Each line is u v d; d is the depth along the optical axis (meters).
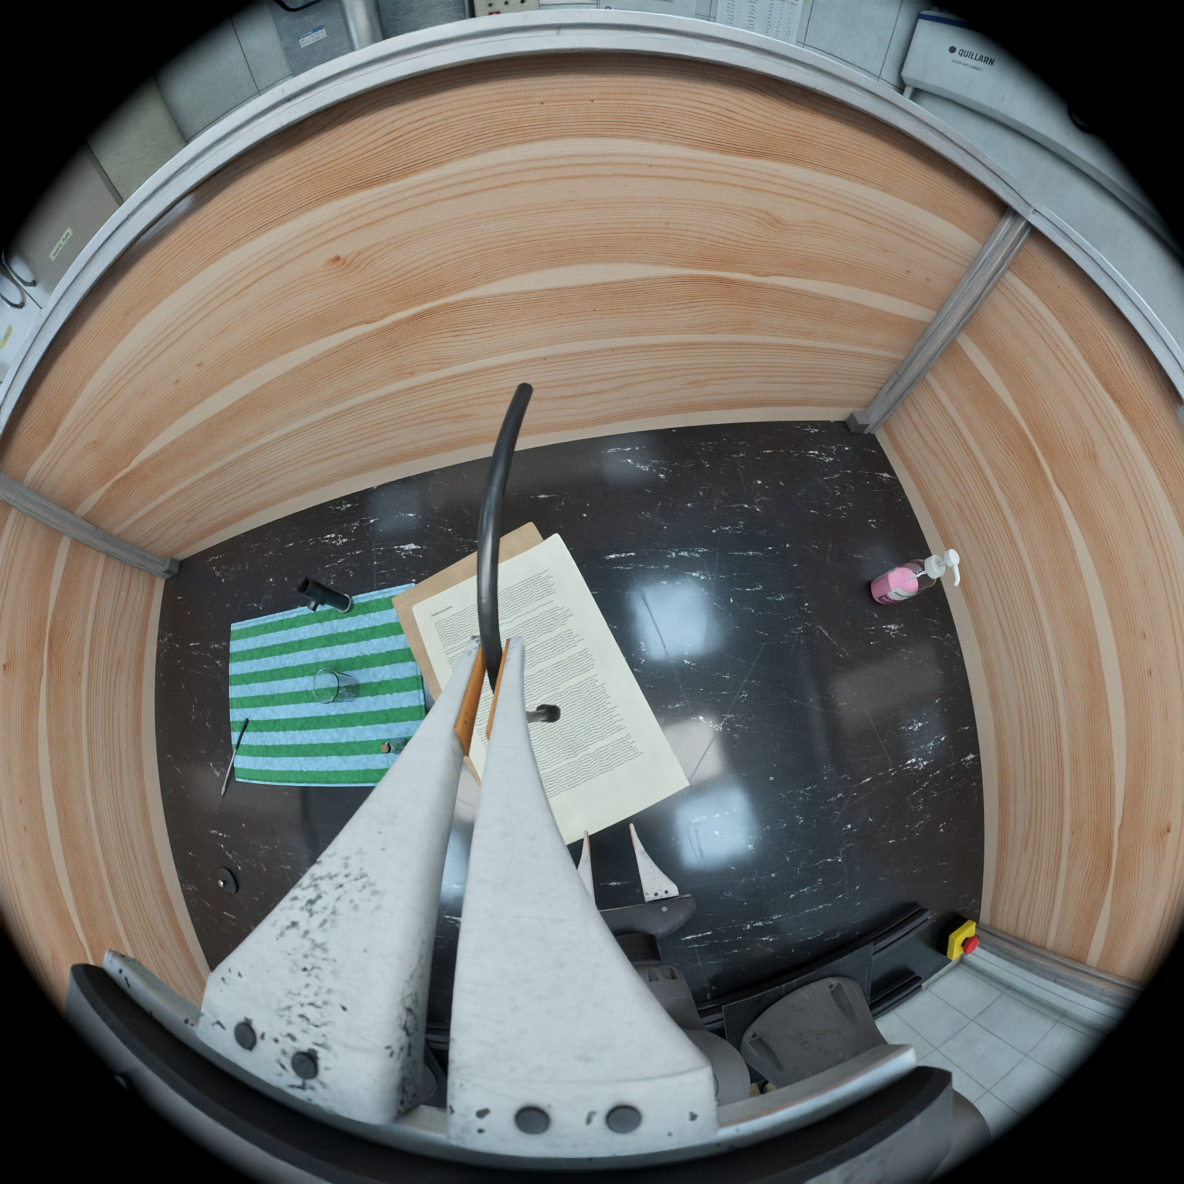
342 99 0.081
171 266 0.135
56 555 0.256
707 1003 0.366
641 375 0.535
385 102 0.107
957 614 0.546
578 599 0.575
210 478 0.450
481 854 0.051
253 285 0.220
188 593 0.591
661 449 0.660
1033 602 0.359
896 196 0.202
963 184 0.139
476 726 0.520
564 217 0.275
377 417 0.492
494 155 0.192
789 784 0.489
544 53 0.095
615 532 0.611
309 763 0.493
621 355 0.490
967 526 0.491
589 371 0.512
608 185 0.243
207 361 0.268
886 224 0.247
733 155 0.204
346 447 0.529
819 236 0.291
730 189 0.245
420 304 0.340
